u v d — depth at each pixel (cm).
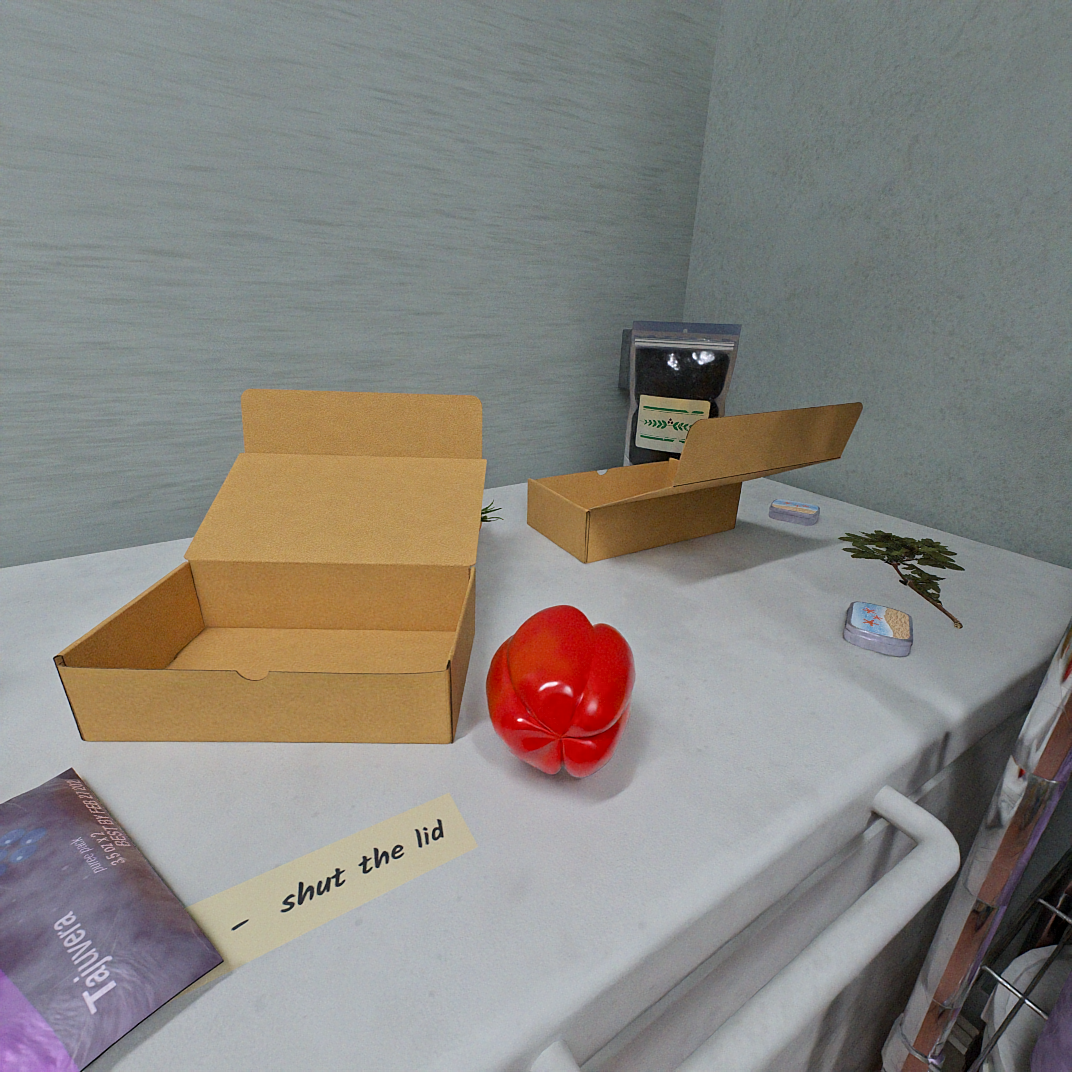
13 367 60.2
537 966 24.8
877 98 74.4
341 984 24.1
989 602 56.5
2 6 52.4
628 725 38.7
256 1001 23.5
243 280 68.1
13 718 38.3
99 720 35.6
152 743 36.3
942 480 75.9
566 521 63.5
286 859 29.1
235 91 62.3
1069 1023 37.6
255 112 63.7
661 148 92.5
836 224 81.1
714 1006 35.2
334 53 65.8
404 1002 23.5
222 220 65.2
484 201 80.1
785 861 32.1
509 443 95.5
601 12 80.4
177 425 69.3
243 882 28.0
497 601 53.9
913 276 74.4
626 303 98.9
